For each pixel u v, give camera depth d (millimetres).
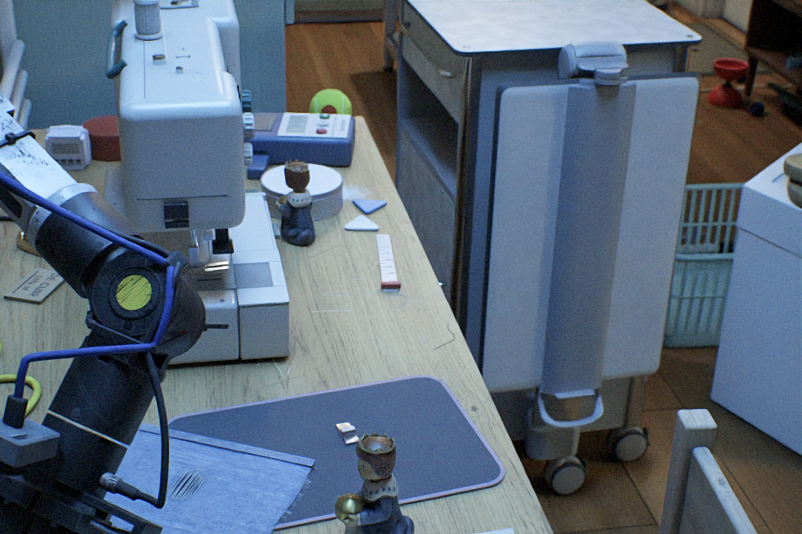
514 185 2003
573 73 1961
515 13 2178
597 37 2059
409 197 2451
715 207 3605
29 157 857
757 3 4365
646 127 2014
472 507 1122
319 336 1387
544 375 2186
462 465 1173
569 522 2300
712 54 4926
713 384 2663
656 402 2671
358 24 5199
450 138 2375
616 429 2442
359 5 5164
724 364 2621
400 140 2481
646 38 2062
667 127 2024
